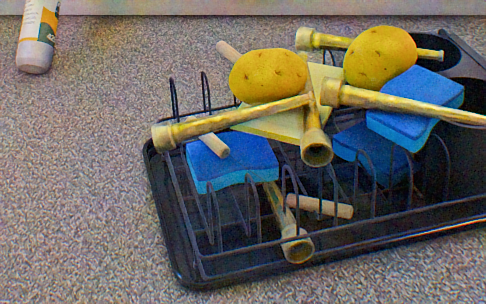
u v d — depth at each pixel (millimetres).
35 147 1062
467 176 840
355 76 876
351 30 1284
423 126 785
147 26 1361
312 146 789
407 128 787
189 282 796
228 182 855
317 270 817
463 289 778
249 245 856
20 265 861
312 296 786
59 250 877
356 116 1058
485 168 832
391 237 834
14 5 1437
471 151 822
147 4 1387
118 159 1021
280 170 968
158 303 796
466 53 939
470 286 781
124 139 1061
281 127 832
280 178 933
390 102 794
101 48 1303
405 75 851
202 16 1378
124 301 802
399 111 793
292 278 810
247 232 841
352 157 955
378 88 871
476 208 877
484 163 828
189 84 1175
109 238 888
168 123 833
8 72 1256
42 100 1170
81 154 1038
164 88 1171
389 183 854
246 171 853
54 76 1232
